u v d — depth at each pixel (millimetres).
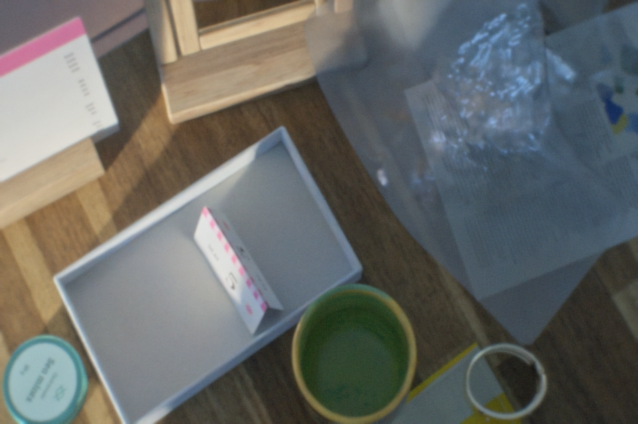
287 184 929
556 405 889
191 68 941
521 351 887
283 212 923
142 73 957
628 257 920
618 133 946
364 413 860
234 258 867
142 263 911
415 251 919
